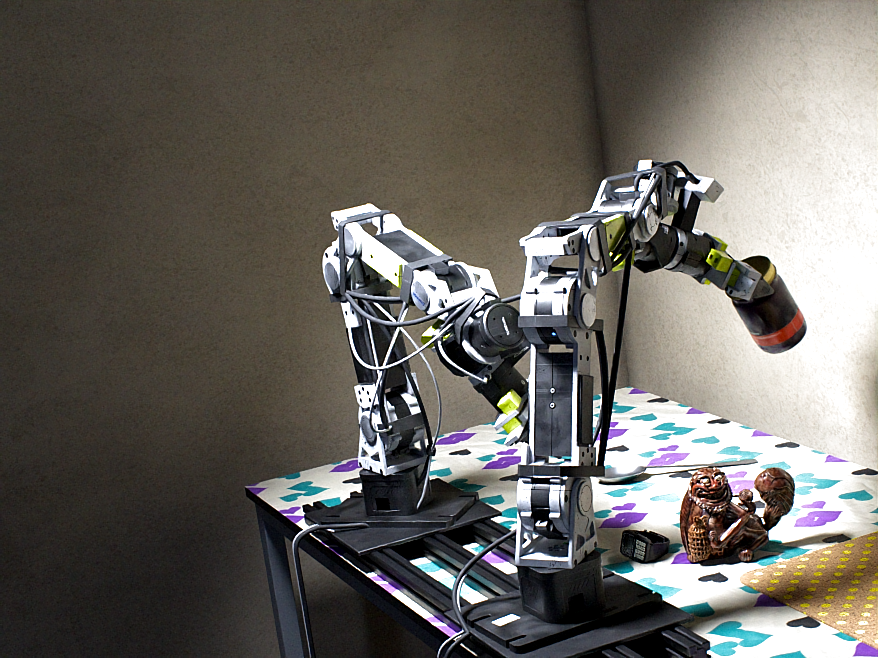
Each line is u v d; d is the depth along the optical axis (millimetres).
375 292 2526
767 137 2812
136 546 3111
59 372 3012
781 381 2928
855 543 2342
